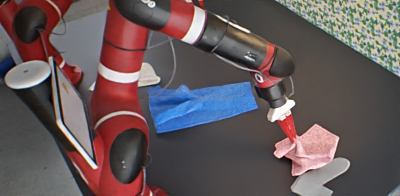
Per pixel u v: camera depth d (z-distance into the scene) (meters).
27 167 2.401
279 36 1.863
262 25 1.936
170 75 1.663
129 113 0.979
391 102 1.518
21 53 1.455
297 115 1.475
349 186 1.240
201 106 1.491
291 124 1.262
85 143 0.810
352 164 1.303
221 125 1.445
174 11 0.786
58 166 2.403
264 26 1.930
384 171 1.280
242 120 1.461
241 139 1.393
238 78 1.641
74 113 0.829
